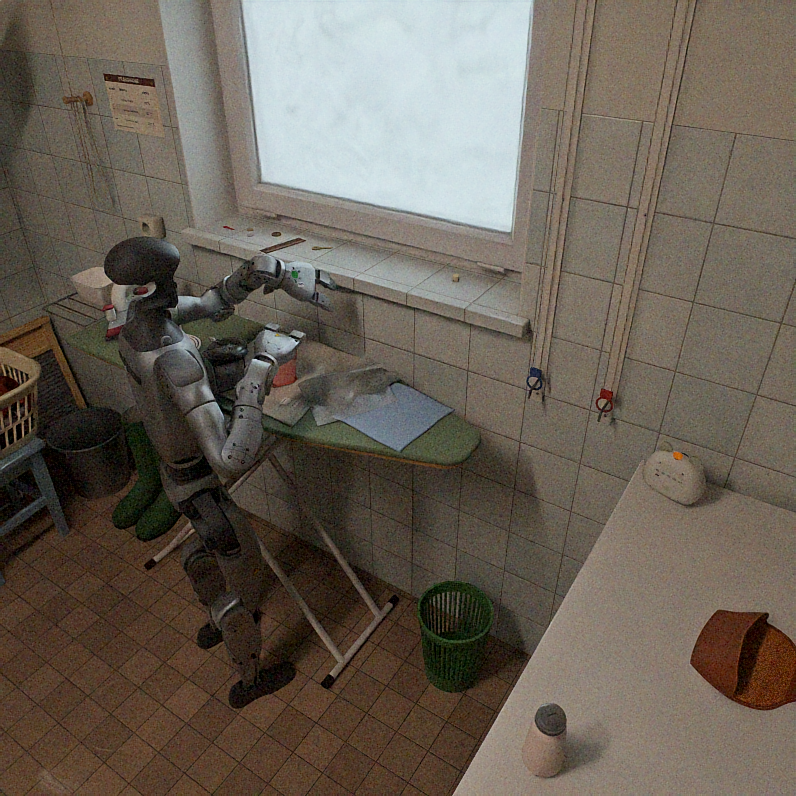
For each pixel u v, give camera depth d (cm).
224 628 171.5
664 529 129.2
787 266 115.2
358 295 173.4
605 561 122.9
